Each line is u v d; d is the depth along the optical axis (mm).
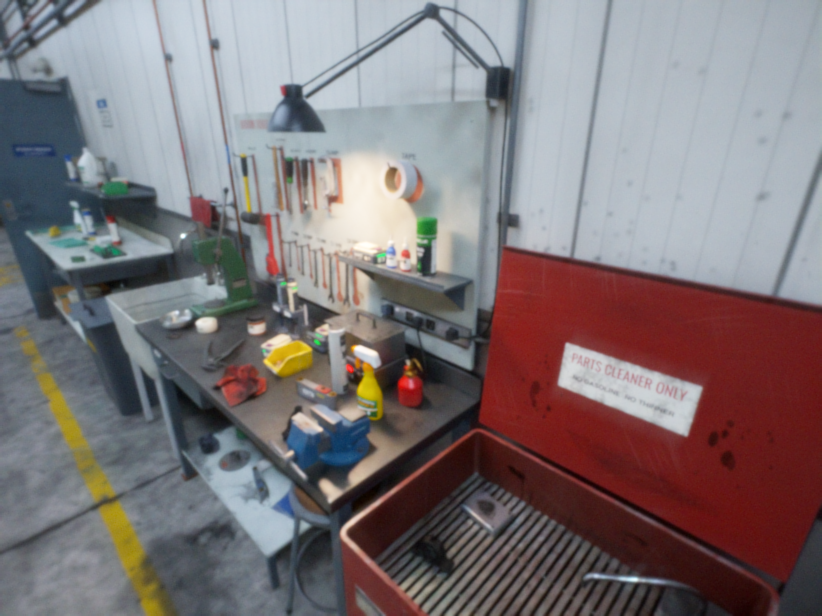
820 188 767
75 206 3696
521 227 1190
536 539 1160
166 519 2101
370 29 1372
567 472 1308
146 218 3541
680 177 904
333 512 1061
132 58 2803
